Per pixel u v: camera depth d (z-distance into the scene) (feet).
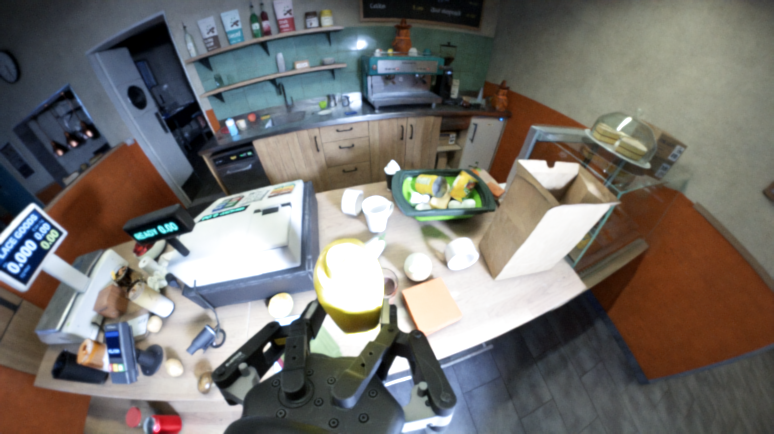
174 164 6.565
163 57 9.361
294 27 4.113
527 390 3.343
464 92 7.025
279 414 0.233
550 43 3.803
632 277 3.283
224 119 5.570
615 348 3.541
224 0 3.207
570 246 1.593
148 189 5.768
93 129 3.889
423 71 4.953
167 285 1.816
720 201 1.429
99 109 3.428
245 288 1.573
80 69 2.391
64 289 1.167
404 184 2.484
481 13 4.804
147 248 1.892
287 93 5.700
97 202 3.607
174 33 3.245
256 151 5.326
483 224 2.397
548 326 4.205
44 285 1.884
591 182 1.343
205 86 4.625
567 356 3.666
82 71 2.461
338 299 0.471
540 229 1.308
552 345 3.891
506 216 1.634
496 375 3.634
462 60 6.063
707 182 1.598
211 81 4.598
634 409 2.510
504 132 6.728
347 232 2.334
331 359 0.352
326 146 5.701
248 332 1.566
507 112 6.073
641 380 2.819
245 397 0.253
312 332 0.482
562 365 3.555
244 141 4.772
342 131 5.366
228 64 4.453
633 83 2.393
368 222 2.214
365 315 0.496
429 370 0.324
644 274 2.993
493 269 1.898
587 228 1.401
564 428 2.700
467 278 1.923
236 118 5.700
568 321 4.217
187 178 7.393
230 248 1.356
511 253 1.586
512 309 1.686
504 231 1.687
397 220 2.450
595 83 3.176
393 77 5.084
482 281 1.894
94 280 1.385
